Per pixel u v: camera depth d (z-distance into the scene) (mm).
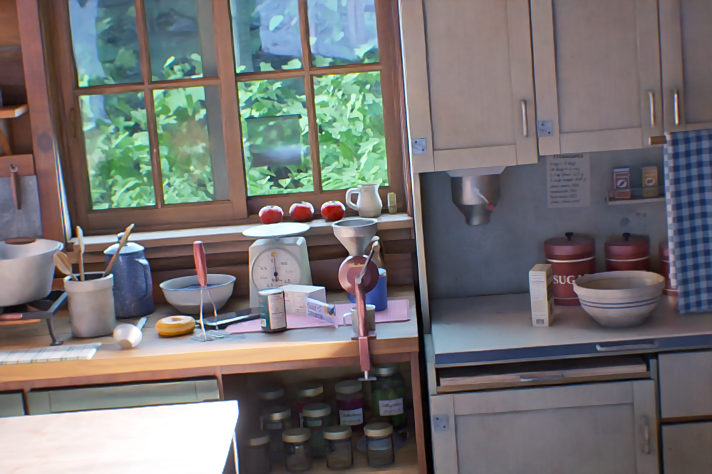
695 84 4358
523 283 4770
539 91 4361
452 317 4520
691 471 4240
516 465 4250
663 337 4147
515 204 4729
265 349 4165
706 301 3187
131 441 3843
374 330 4208
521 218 4736
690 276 3170
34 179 4742
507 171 4712
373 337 4159
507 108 4377
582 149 4388
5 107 4639
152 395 4223
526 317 4452
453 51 4352
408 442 4507
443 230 4745
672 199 3138
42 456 3782
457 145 4397
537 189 4720
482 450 4244
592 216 4732
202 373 4231
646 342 4150
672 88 4355
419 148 4392
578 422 4226
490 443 4240
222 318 4439
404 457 4381
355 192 4774
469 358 4164
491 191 4528
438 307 4653
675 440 4225
